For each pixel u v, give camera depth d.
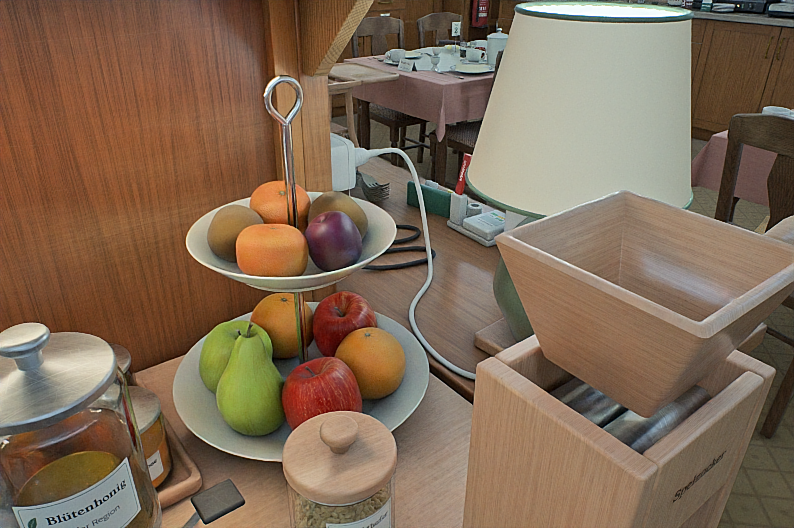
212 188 0.700
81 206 0.620
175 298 0.725
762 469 1.730
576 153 0.544
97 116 0.597
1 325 0.616
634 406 0.340
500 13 5.767
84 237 0.633
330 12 0.620
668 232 0.393
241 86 0.676
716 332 0.271
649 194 0.555
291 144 0.536
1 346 0.287
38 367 0.301
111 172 0.625
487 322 0.820
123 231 0.656
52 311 0.642
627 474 0.311
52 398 0.288
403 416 0.591
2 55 0.532
